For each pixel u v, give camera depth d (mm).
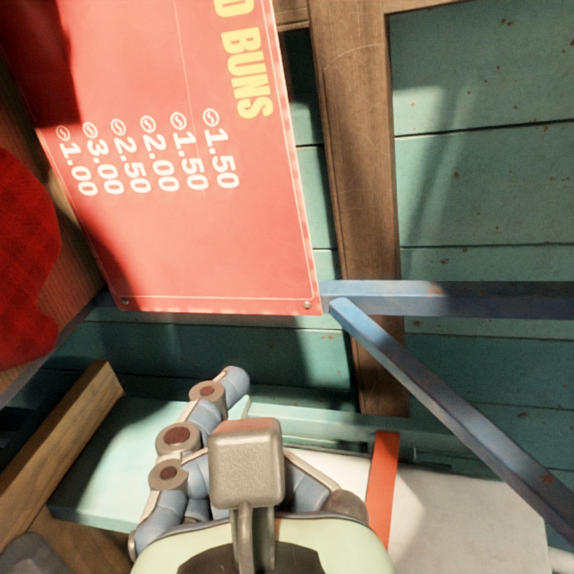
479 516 557
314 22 479
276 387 876
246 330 813
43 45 407
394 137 560
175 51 380
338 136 535
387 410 764
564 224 572
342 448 924
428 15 490
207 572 146
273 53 362
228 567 145
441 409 354
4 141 445
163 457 218
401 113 549
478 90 516
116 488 625
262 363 849
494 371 722
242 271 488
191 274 509
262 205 437
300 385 855
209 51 373
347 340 765
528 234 590
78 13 384
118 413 732
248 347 835
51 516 637
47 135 457
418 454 874
